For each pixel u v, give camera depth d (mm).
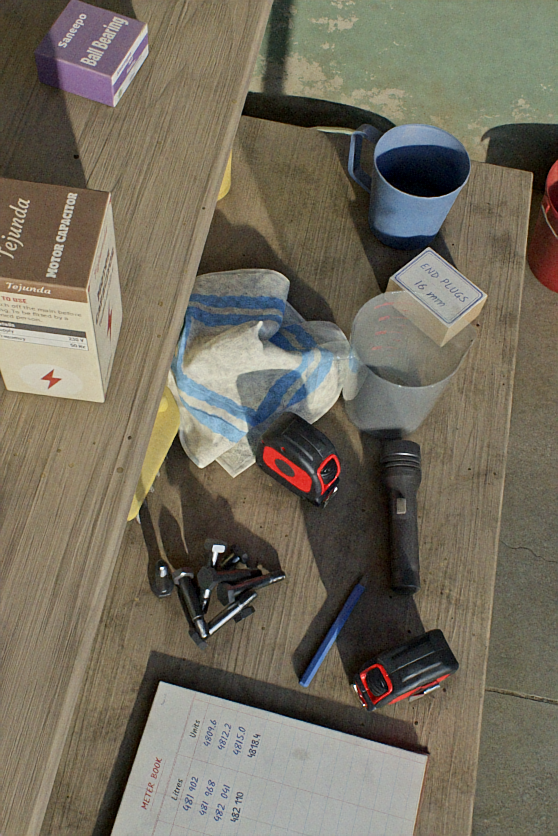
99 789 969
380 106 2318
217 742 986
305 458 1047
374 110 2332
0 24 768
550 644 1944
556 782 1827
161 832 946
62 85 738
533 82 2177
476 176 1355
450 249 1296
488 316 1253
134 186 707
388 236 1270
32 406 623
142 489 1075
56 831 949
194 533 1095
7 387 623
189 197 706
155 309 662
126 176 710
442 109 2291
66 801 962
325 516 1115
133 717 1002
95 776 974
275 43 2214
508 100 2233
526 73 2159
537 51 2104
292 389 1148
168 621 1048
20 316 547
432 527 1119
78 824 954
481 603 1083
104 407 627
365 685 999
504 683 1902
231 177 1322
